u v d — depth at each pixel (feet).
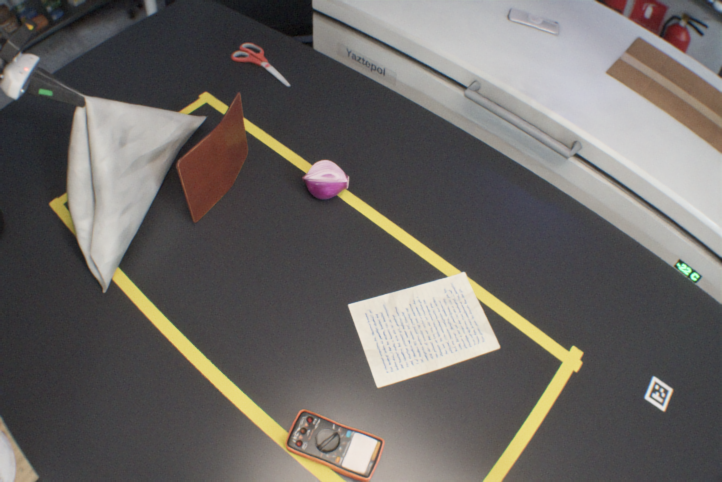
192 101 3.746
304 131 3.566
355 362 2.598
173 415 2.389
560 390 2.506
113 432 2.309
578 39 3.970
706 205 2.915
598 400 2.466
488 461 2.295
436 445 2.347
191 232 3.041
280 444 2.334
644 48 3.993
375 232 3.077
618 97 3.517
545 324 2.738
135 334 2.636
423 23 3.930
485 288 2.870
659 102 3.514
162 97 3.777
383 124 3.629
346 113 3.687
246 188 3.251
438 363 2.600
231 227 3.071
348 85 3.880
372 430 2.390
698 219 2.889
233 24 4.394
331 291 2.838
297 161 3.395
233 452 2.299
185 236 3.023
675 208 2.992
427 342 2.669
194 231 3.046
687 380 2.506
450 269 2.938
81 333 2.617
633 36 4.128
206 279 2.856
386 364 2.593
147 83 3.885
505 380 2.546
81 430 2.296
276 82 3.885
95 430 2.304
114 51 4.178
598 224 3.165
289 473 2.253
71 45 8.759
